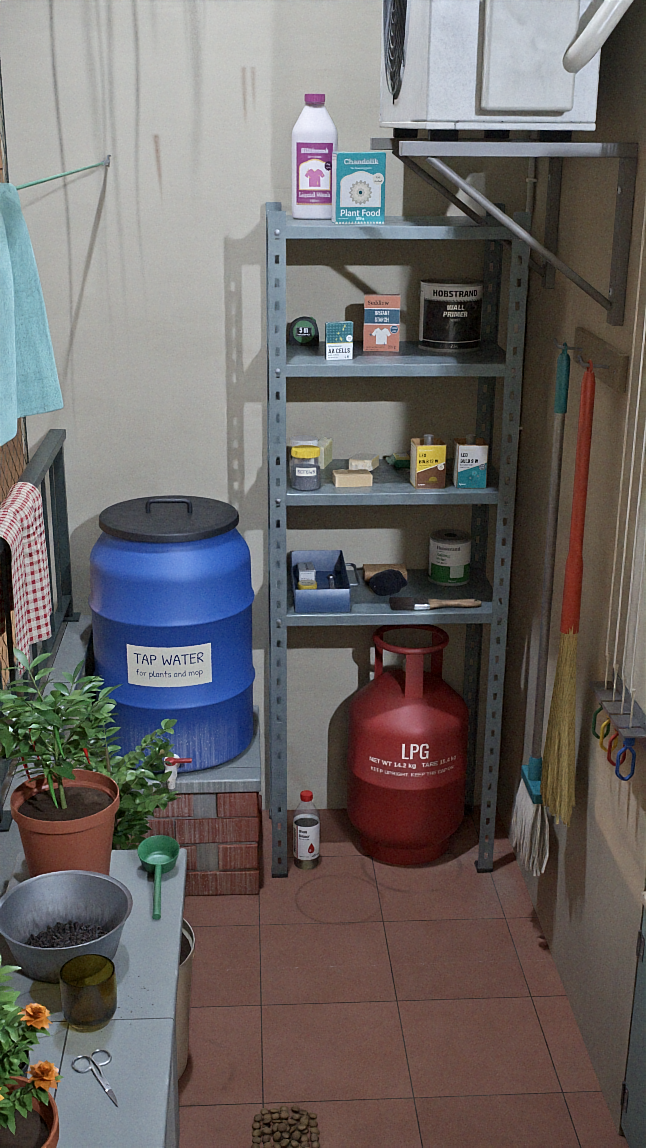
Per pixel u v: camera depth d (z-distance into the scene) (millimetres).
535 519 3118
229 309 3157
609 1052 2524
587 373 2410
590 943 2657
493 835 3299
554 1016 2798
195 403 3229
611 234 2441
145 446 3259
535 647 3135
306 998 2848
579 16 2115
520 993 2871
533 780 2912
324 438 3247
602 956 2566
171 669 3011
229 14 2936
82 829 2046
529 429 3172
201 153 3032
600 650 2553
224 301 3150
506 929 3098
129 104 2987
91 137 3006
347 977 2920
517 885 3278
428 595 3206
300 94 3001
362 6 2946
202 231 3091
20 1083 1508
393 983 2901
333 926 3104
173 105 2993
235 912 3156
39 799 2151
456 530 3318
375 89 3007
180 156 3032
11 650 2552
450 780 3285
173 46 2951
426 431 3288
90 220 3068
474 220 2852
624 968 2415
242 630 3100
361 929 3094
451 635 3482
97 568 3018
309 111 2870
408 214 3106
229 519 3041
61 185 3038
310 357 2958
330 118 2886
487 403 3259
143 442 3255
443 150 2249
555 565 2920
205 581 2968
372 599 3176
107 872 2146
